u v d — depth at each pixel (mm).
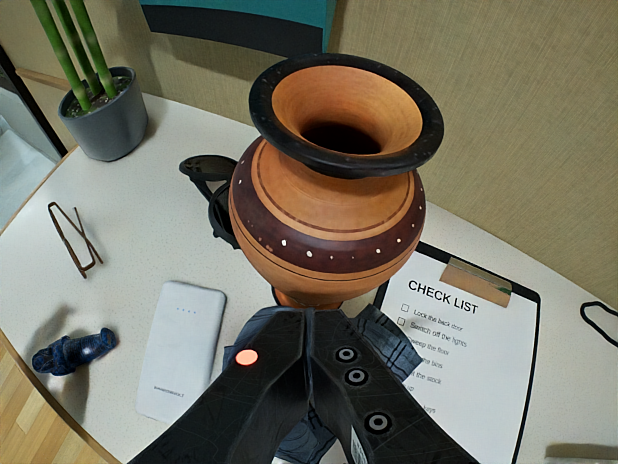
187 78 388
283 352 72
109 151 338
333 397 64
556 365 263
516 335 279
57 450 750
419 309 292
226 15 221
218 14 223
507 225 330
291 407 71
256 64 321
